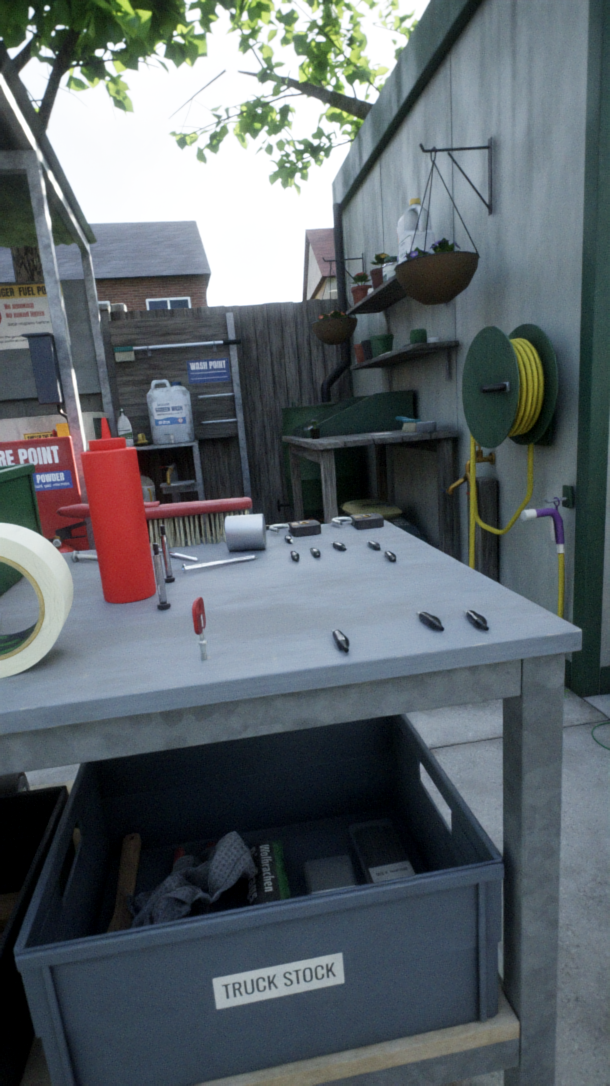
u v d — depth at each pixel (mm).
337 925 490
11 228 3641
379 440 2544
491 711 1895
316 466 3888
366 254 3690
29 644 447
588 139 1600
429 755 658
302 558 732
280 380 4363
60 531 2712
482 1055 535
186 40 4273
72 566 796
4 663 446
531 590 2173
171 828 778
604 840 1317
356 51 4629
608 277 1643
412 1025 525
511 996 548
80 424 2997
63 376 2934
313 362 4374
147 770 756
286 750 779
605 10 1496
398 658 427
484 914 505
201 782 771
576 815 1402
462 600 531
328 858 740
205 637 495
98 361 4042
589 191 1620
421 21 2427
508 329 2125
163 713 420
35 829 729
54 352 2870
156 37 4400
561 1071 879
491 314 2233
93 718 404
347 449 3915
